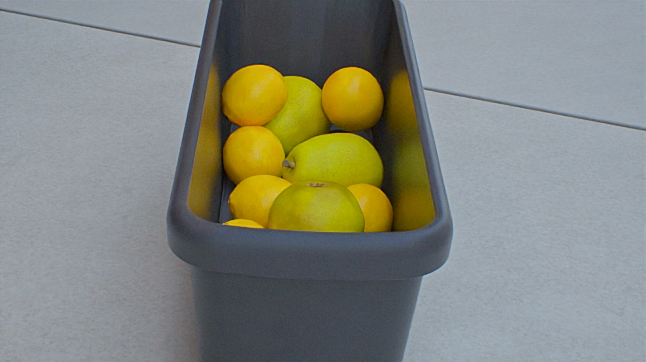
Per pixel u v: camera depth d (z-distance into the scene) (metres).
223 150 1.155
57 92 1.460
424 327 1.064
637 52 1.696
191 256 0.817
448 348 1.038
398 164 1.060
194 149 0.908
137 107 1.436
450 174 1.329
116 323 1.042
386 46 1.249
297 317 0.856
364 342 0.875
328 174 1.076
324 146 1.083
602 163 1.376
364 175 1.086
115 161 1.309
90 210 1.212
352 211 0.977
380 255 0.808
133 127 1.387
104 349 1.008
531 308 1.101
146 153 1.331
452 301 1.104
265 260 0.806
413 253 0.812
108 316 1.050
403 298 0.857
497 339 1.054
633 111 1.512
